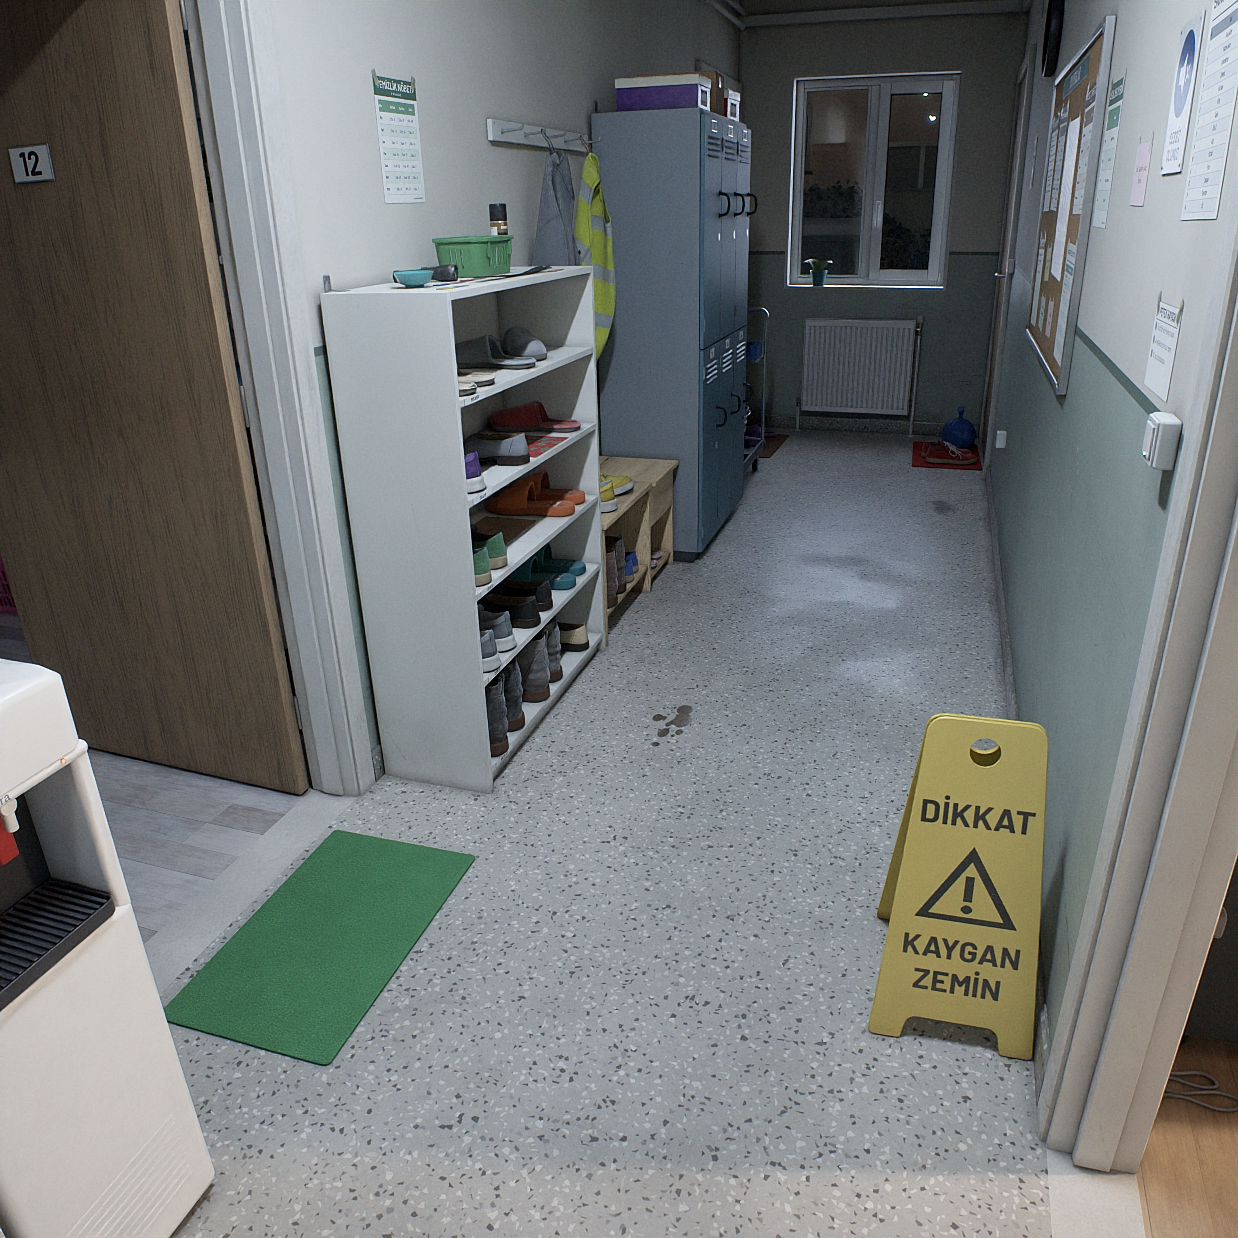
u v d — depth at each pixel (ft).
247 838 7.918
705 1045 5.854
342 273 7.448
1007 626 10.796
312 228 7.030
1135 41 5.879
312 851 7.744
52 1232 3.940
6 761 3.564
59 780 3.966
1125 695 4.574
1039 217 10.965
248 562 7.618
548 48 10.585
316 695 8.083
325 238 7.192
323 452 7.410
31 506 8.268
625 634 11.554
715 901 7.088
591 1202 4.912
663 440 13.214
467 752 8.368
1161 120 4.929
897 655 10.849
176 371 7.143
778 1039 5.881
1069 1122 4.991
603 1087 5.584
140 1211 4.449
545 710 9.755
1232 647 3.739
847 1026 5.959
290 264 6.782
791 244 20.745
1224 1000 5.367
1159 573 4.002
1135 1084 4.670
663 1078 5.634
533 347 8.848
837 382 20.801
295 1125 5.366
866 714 9.621
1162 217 4.736
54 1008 3.877
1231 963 5.266
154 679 8.554
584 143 11.657
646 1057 5.781
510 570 8.393
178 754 8.836
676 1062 5.740
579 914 6.992
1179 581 3.821
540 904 7.102
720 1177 5.027
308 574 7.660
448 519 7.514
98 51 6.338
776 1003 6.154
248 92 6.258
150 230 6.744
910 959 5.765
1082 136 7.784
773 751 9.017
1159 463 4.082
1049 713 6.977
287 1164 5.134
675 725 9.508
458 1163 5.135
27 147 6.828
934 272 20.009
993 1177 4.964
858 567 13.479
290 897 7.189
